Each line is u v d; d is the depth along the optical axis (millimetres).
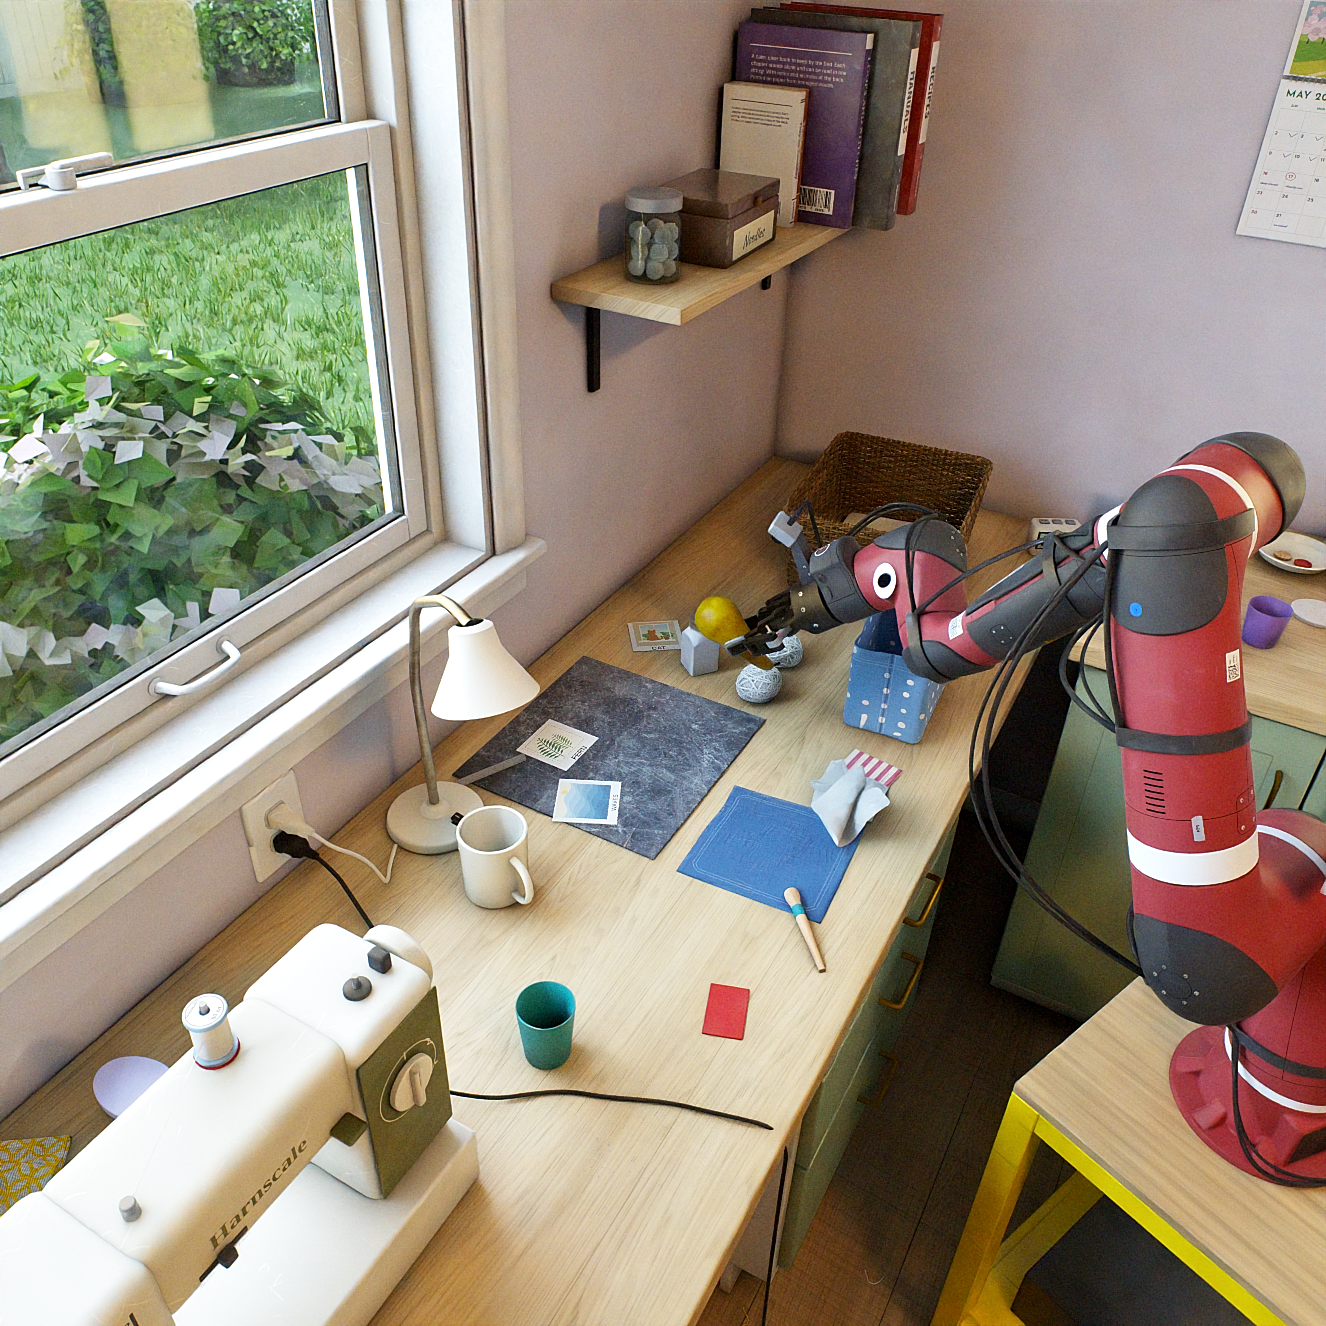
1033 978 2061
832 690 1747
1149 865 990
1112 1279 1509
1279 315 1852
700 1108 1142
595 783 1546
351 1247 945
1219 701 916
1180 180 1828
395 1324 965
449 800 1483
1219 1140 1231
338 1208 972
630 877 1410
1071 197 1919
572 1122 1130
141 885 1187
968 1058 2087
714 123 1781
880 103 1707
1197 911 975
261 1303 904
